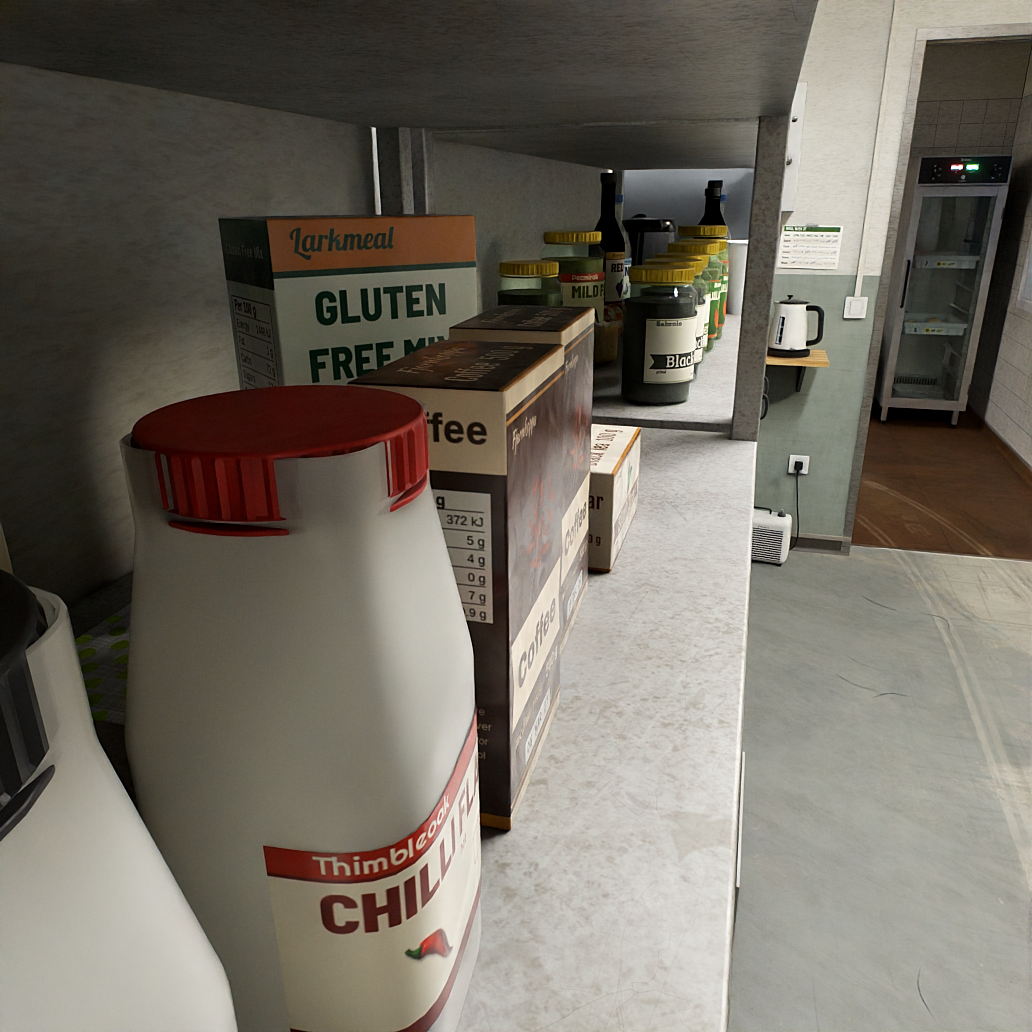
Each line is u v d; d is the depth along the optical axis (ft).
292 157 2.588
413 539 0.699
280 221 1.537
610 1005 0.904
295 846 0.676
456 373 1.017
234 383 2.406
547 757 1.306
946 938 6.080
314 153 2.710
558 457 1.248
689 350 3.458
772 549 12.142
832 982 5.745
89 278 1.850
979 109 18.967
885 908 6.340
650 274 3.339
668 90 1.996
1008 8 9.832
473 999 0.911
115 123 1.881
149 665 0.662
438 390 0.948
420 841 0.704
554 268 3.725
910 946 6.017
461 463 0.972
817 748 8.187
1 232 1.626
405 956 0.728
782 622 10.622
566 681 1.512
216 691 0.649
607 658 1.586
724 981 0.931
